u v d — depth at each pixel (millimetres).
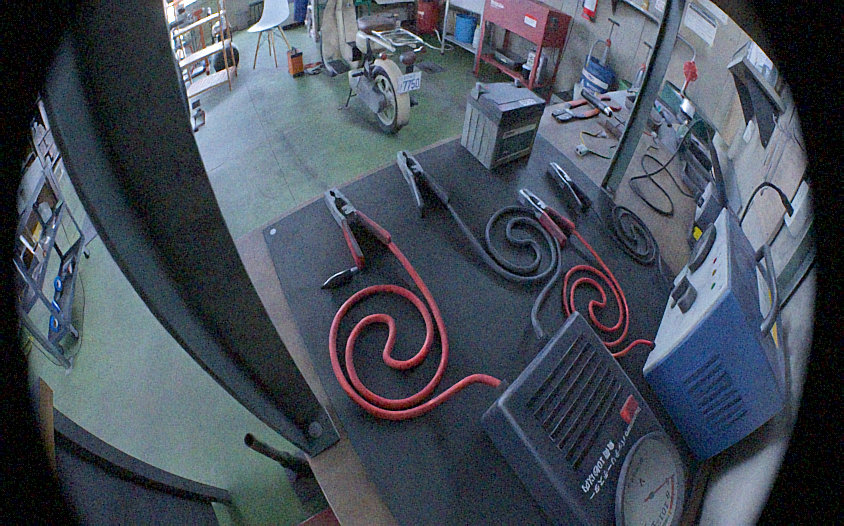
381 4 3151
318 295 283
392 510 186
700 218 412
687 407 189
